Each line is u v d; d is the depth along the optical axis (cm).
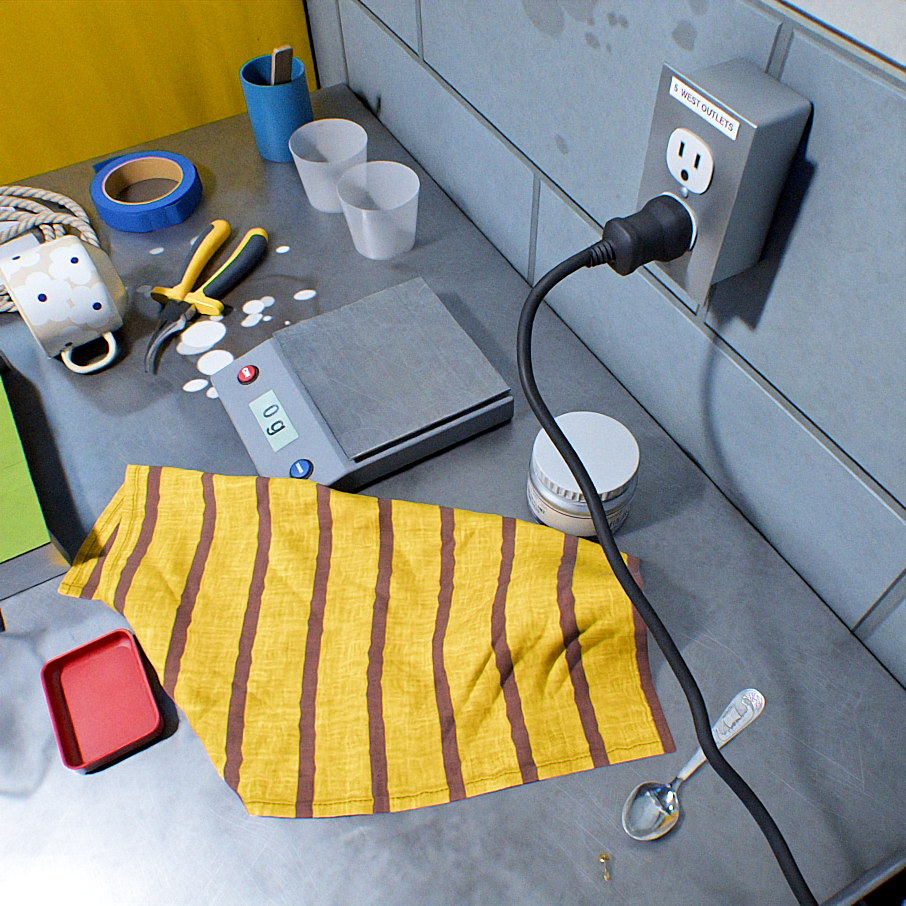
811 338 46.9
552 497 56.2
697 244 45.2
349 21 89.1
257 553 59.1
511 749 50.2
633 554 58.4
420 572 57.8
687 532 59.3
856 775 49.0
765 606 55.7
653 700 51.9
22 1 85.0
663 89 42.5
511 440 64.9
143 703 52.9
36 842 48.3
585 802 48.6
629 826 46.7
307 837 47.9
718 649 53.9
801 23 39.0
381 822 48.3
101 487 63.4
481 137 72.9
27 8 85.5
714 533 59.2
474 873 46.5
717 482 61.9
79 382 70.1
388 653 53.8
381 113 92.0
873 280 41.4
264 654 54.2
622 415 66.0
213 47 96.9
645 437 64.6
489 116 70.0
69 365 69.4
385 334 67.1
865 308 42.6
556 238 68.3
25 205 84.1
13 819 49.1
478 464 63.6
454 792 49.0
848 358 45.1
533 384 45.2
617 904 45.3
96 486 63.5
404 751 50.2
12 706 53.2
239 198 84.9
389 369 64.8
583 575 52.3
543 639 51.0
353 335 67.2
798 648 53.8
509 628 51.3
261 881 46.6
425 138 84.0
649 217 44.5
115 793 49.8
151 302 75.9
